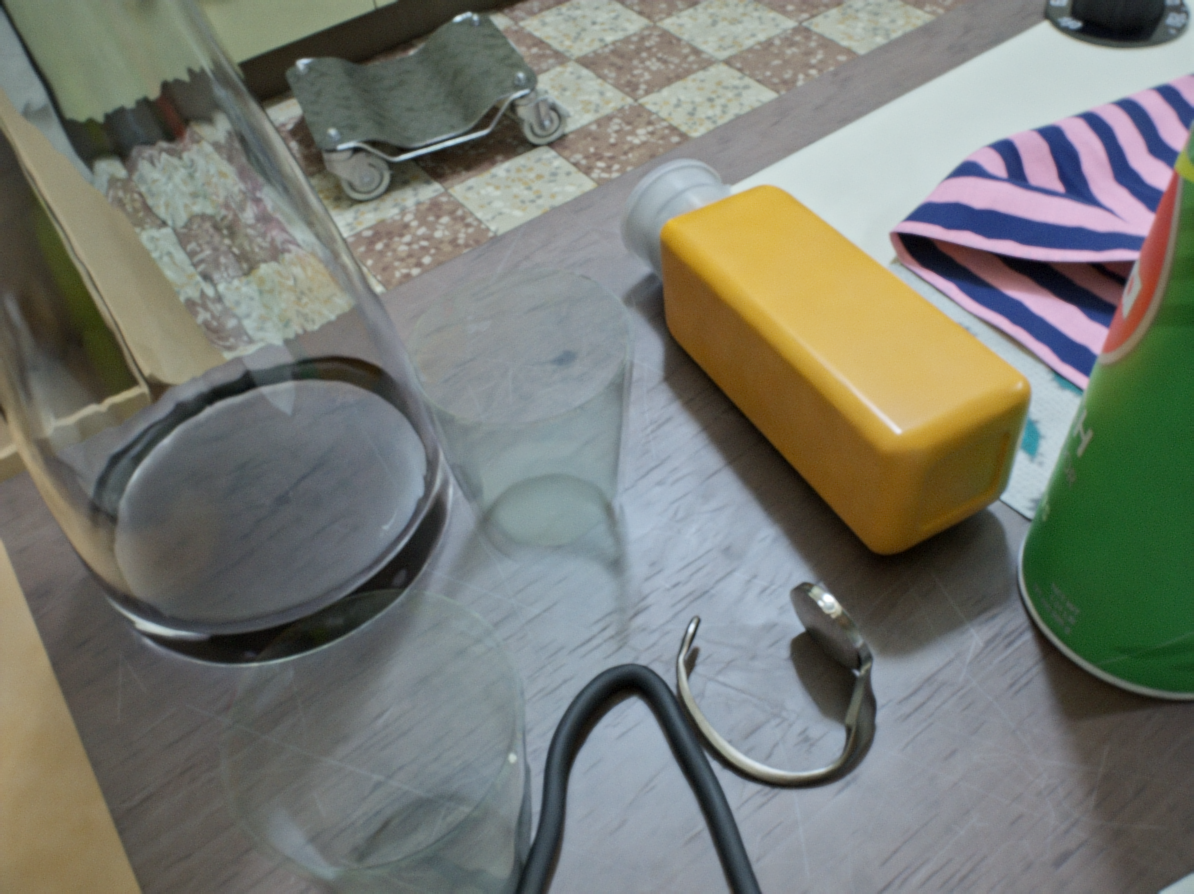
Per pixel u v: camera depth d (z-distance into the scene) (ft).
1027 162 1.284
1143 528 0.743
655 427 1.111
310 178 5.836
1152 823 0.800
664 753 0.869
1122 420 0.721
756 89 6.066
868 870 0.794
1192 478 0.686
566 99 6.165
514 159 5.794
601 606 0.969
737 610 0.954
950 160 1.379
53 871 0.845
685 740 0.855
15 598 1.029
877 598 0.950
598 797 0.849
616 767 0.865
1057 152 1.289
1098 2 1.539
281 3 5.911
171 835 0.857
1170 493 0.707
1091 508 0.785
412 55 6.115
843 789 0.837
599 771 0.864
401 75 5.976
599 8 6.877
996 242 1.186
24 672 0.972
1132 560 0.769
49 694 0.954
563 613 0.967
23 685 0.963
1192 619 0.774
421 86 5.876
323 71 5.823
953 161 1.377
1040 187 1.214
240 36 5.884
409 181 5.737
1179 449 0.681
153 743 0.914
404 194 5.659
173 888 0.829
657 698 0.884
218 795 0.877
